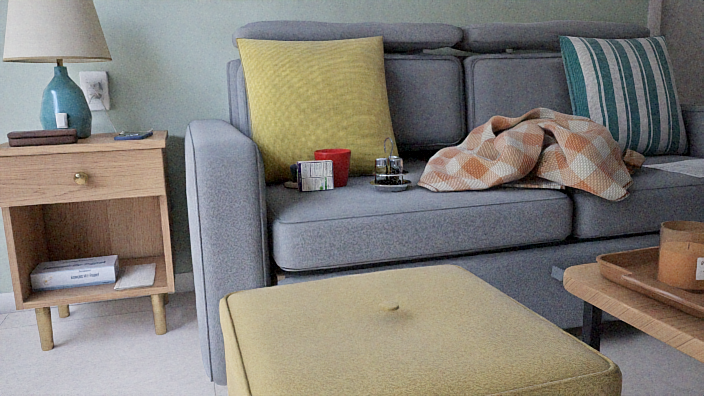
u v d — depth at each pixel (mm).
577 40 1842
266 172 1505
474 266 1314
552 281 1385
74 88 1575
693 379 1346
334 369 567
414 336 646
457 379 551
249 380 578
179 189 1942
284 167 1504
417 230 1248
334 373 559
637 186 1430
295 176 1436
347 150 1480
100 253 1847
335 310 729
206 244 1144
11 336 1674
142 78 1846
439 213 1260
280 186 1495
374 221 1217
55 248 1806
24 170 1428
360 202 1271
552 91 1917
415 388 536
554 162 1381
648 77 1836
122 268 1756
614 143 1416
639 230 1442
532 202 1327
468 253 1361
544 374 566
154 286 1603
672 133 1856
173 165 1922
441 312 709
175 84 1878
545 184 1386
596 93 1800
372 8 2020
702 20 2501
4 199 1427
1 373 1456
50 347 1577
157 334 1656
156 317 1643
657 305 725
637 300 743
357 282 818
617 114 1794
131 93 1845
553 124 1430
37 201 1450
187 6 1846
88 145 1451
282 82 1525
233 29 1899
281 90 1521
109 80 1820
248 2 1897
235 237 1153
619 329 1621
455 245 1282
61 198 1464
